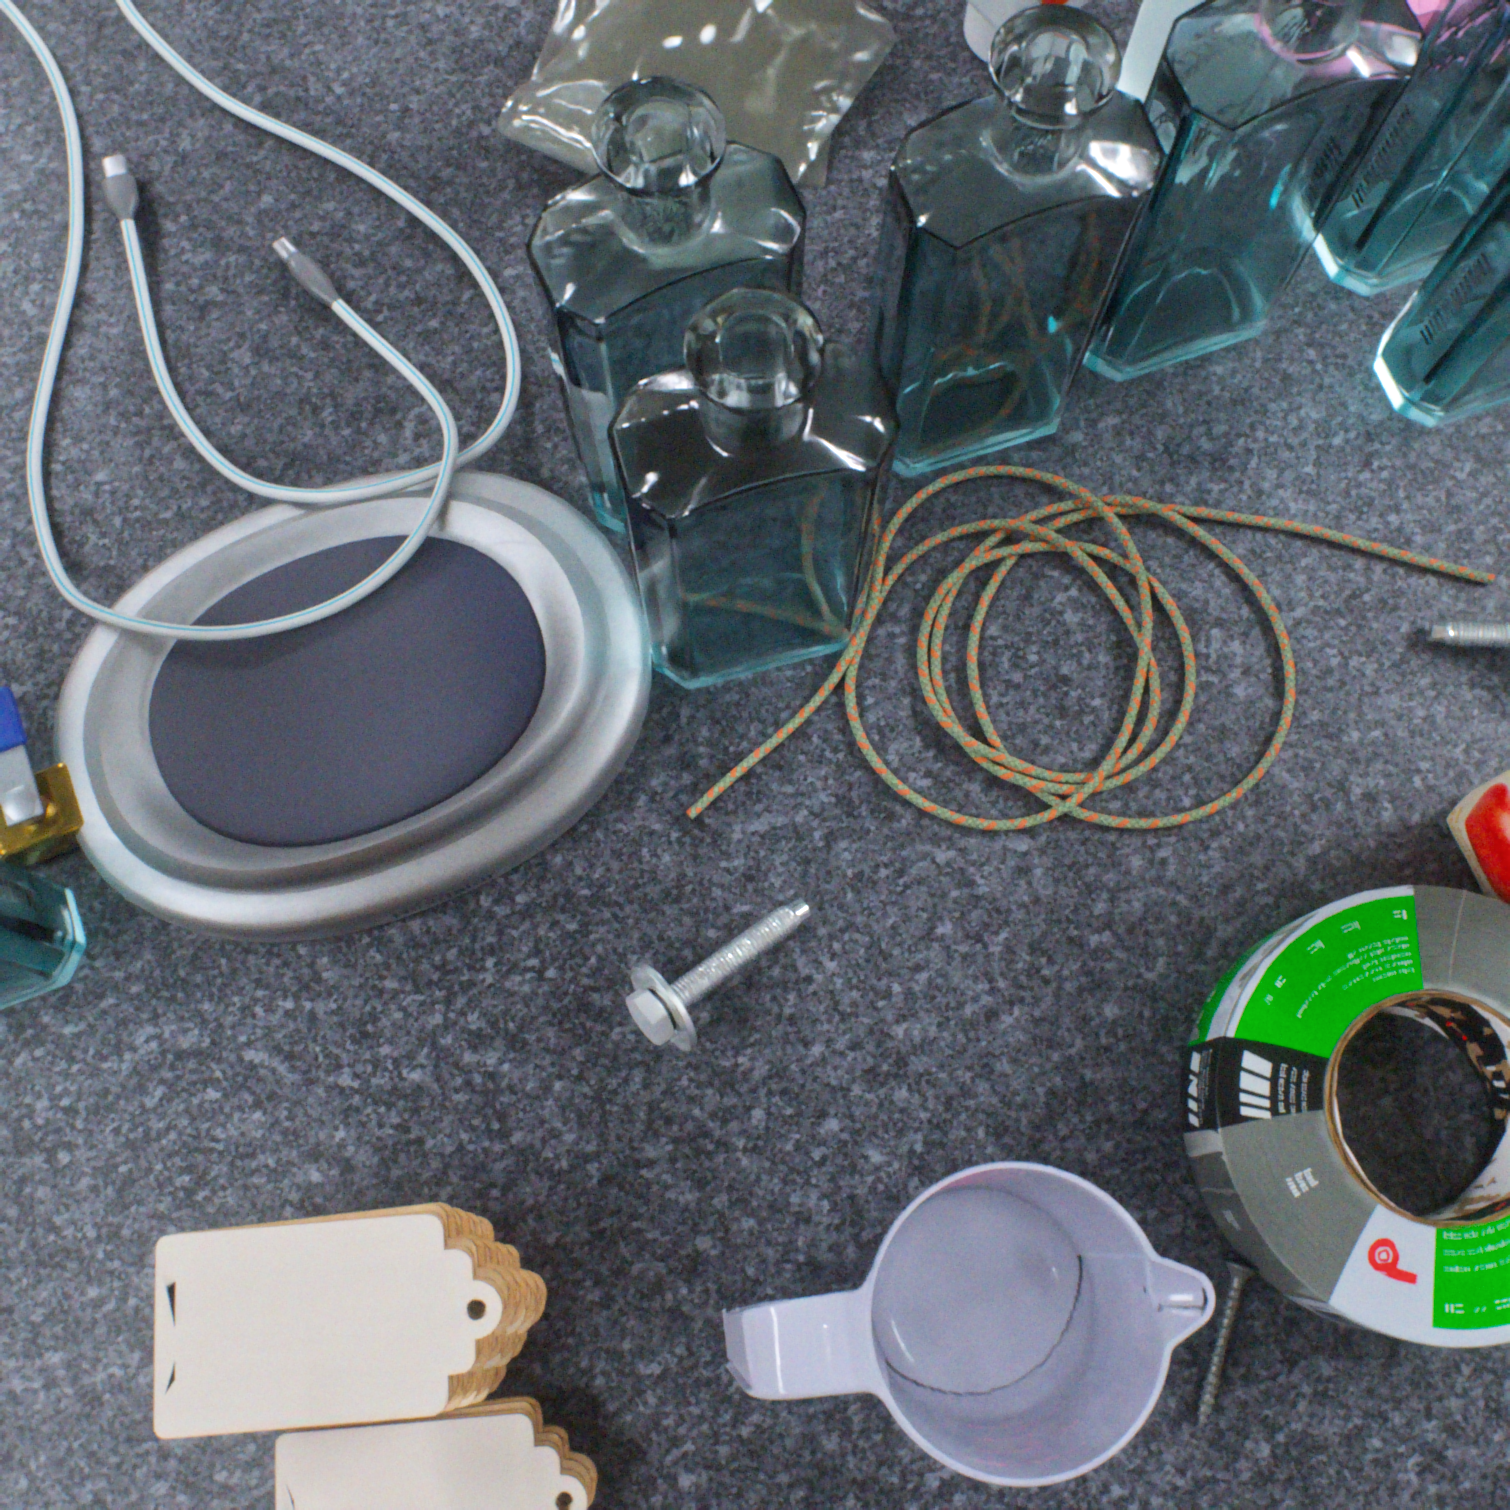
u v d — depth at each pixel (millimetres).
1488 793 510
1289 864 538
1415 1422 493
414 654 530
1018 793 544
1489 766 548
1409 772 547
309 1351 415
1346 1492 487
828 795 544
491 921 532
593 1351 497
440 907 533
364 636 532
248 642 531
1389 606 563
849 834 540
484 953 529
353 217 601
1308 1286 464
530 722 526
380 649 531
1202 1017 517
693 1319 499
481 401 581
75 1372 494
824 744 548
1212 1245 506
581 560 542
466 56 620
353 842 496
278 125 606
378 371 584
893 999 526
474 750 522
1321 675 556
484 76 618
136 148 608
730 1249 505
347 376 584
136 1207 507
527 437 578
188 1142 512
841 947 530
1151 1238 507
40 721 549
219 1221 506
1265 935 532
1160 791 545
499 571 539
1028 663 556
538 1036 522
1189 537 569
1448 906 493
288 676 528
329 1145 513
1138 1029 524
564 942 530
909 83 618
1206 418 581
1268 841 540
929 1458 489
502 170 607
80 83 616
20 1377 494
